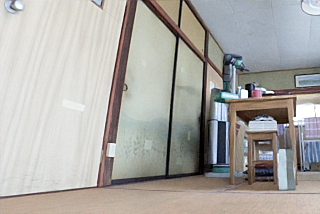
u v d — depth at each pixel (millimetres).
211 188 1513
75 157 1350
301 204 910
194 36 3318
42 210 753
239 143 3713
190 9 3227
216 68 4133
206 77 3636
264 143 5125
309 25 3779
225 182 1968
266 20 3645
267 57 4957
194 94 3195
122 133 1820
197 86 3317
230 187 1570
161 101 2423
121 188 1443
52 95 1238
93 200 984
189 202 981
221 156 2979
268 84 5617
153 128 2247
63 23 1325
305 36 4119
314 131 3835
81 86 1428
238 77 5845
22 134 1074
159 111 2373
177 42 2804
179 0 2976
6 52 1028
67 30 1349
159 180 2137
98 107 1552
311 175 2745
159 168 2294
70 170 1310
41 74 1184
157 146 2291
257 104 1870
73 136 1349
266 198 1080
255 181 2043
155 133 2274
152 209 823
